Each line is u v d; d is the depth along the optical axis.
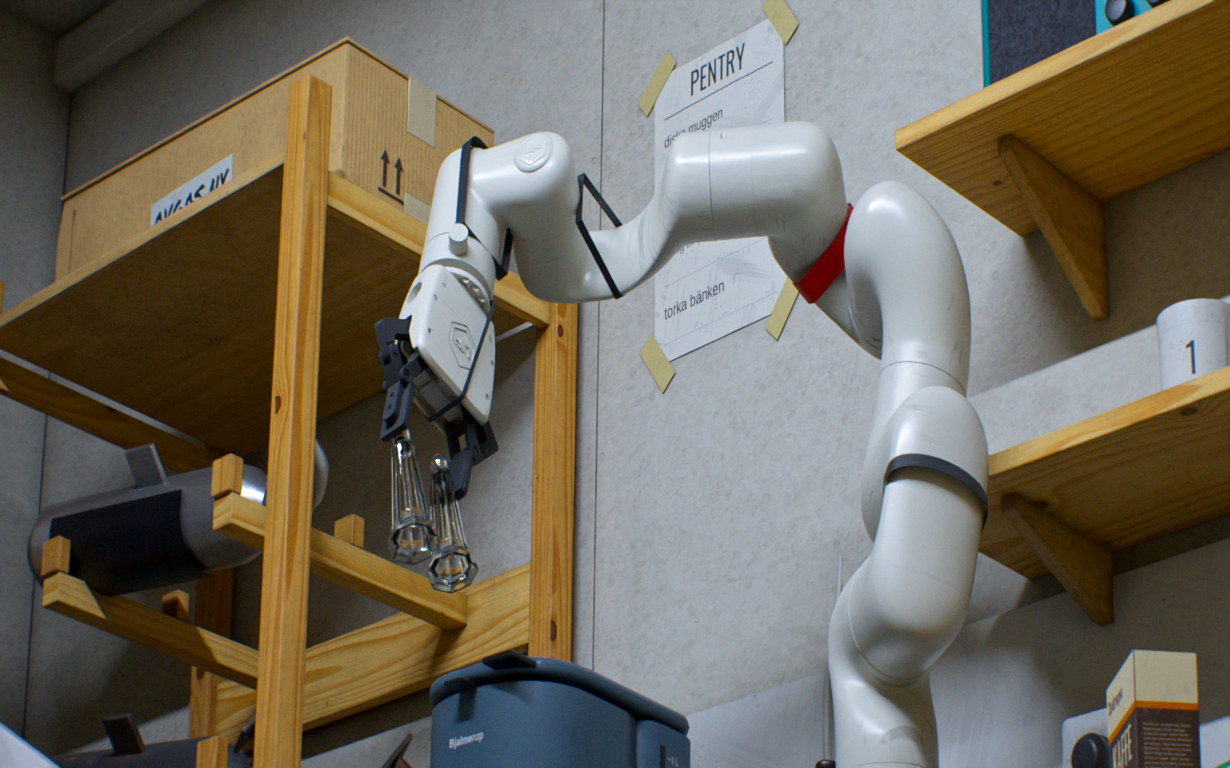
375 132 3.344
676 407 3.320
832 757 3.013
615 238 2.829
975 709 2.891
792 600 3.123
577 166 3.540
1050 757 2.810
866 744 2.500
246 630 3.816
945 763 2.903
